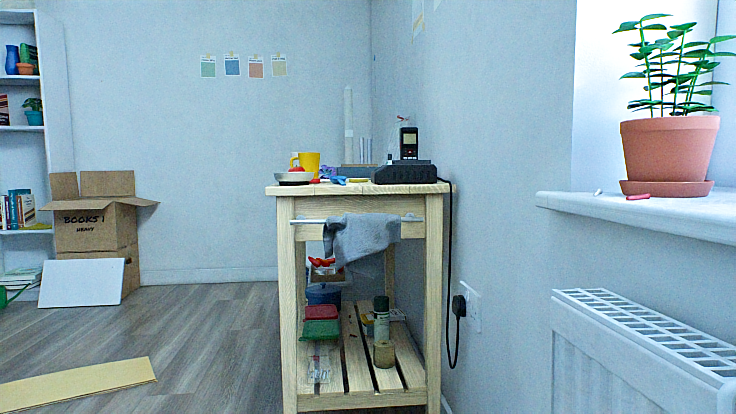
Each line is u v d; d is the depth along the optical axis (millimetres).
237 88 3253
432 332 1311
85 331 2417
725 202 527
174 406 1657
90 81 3160
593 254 663
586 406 512
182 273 3315
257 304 2826
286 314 1266
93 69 3155
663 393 390
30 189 3096
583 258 688
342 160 3367
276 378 1856
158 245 3297
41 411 1647
